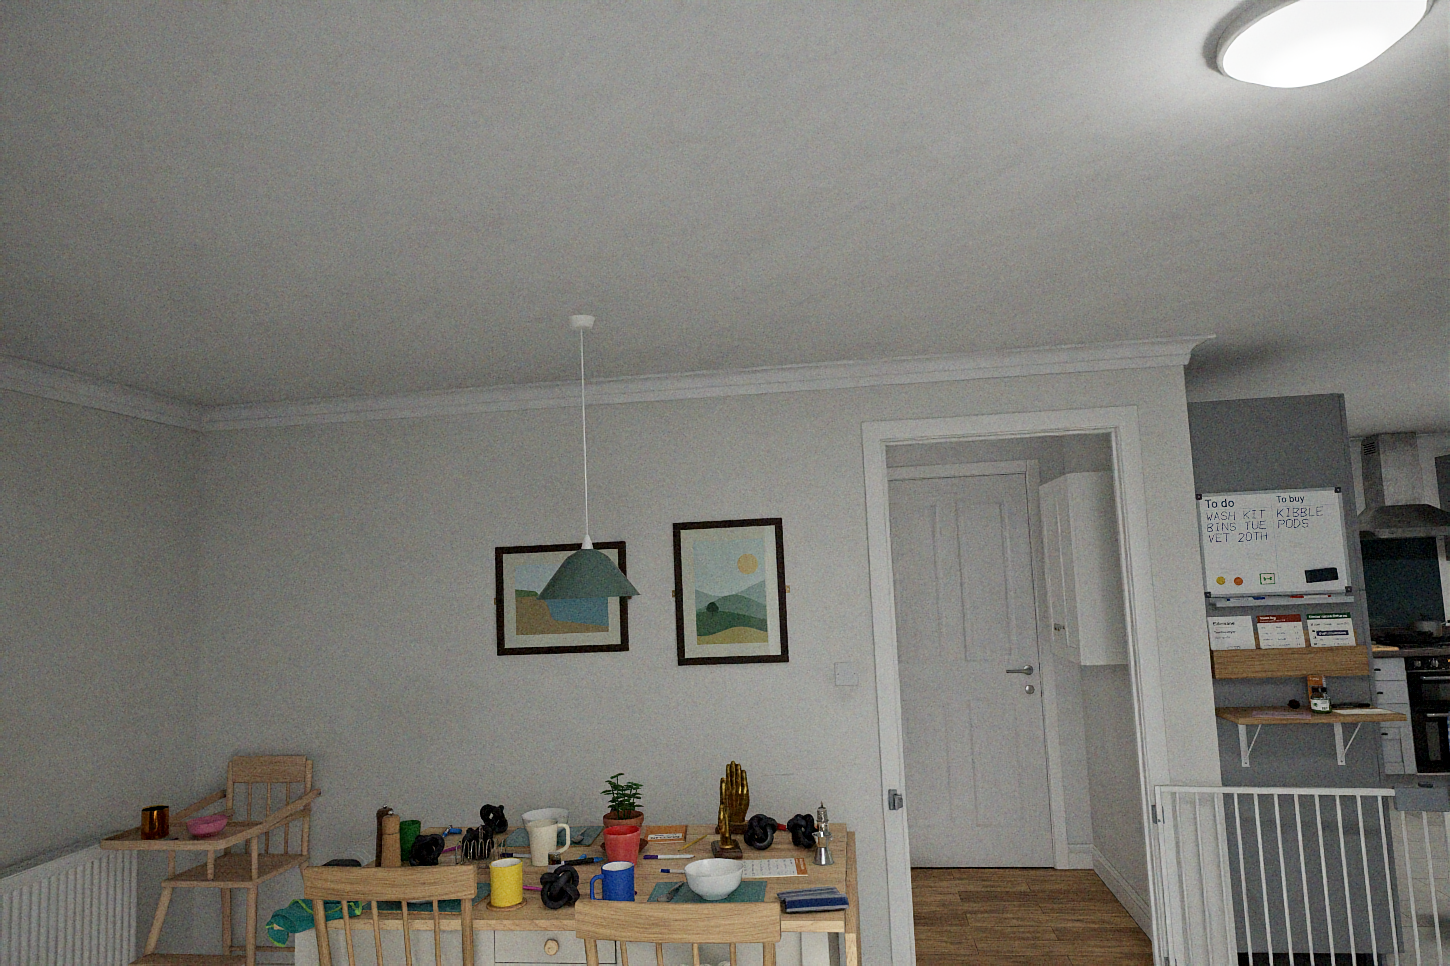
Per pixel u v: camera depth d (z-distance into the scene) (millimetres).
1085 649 3855
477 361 3253
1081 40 1419
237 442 3859
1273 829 3309
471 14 1291
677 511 3591
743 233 2154
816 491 3529
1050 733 4793
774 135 1682
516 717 3599
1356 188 2043
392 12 1279
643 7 1292
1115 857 4329
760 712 3481
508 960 2263
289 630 3753
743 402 3597
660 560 3582
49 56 1347
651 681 3544
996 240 2272
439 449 3741
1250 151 1834
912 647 4941
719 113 1594
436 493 3725
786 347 3243
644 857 2663
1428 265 2621
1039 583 4868
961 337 3209
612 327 2896
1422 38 1455
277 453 3831
